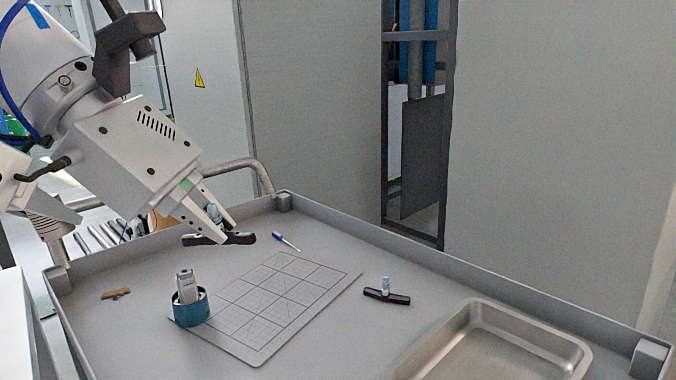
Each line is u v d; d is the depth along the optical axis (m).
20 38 0.289
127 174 0.303
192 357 0.497
